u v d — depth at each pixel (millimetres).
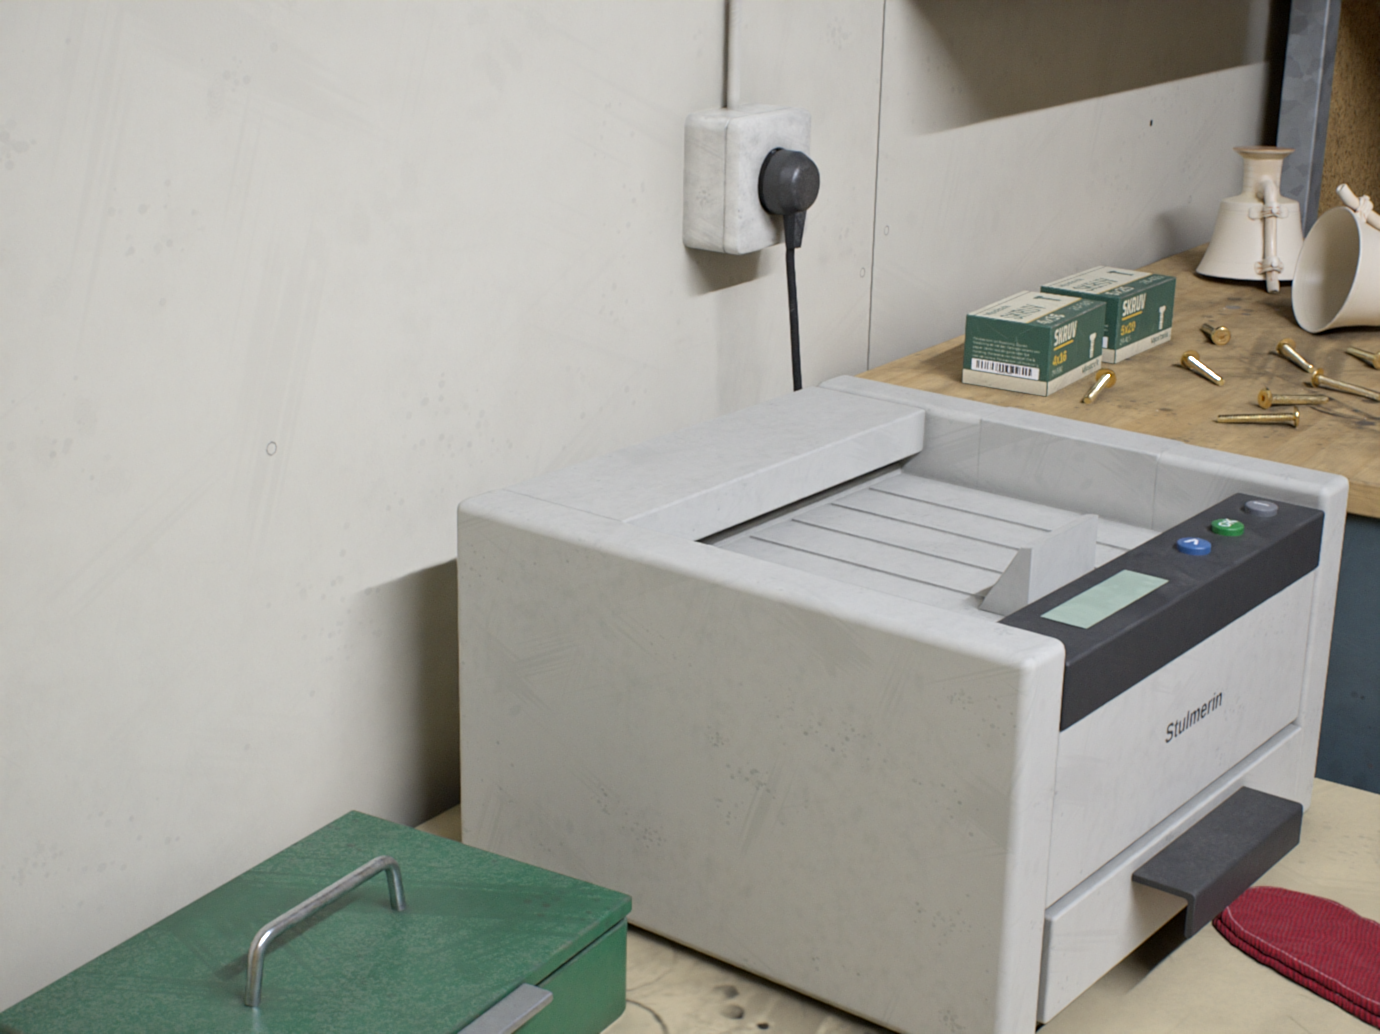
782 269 1456
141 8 963
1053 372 1486
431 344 1172
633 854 1086
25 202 932
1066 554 1099
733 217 1324
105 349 984
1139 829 1049
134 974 935
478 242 1188
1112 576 1051
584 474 1160
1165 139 1960
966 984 974
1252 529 1126
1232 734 1123
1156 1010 1044
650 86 1291
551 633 1085
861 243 1538
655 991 1051
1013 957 959
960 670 935
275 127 1045
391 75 1105
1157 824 1076
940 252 1641
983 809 945
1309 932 1106
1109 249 1904
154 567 1035
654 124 1302
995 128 1676
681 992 1051
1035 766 935
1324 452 1368
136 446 1011
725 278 1400
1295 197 2116
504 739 1125
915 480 1309
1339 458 1356
